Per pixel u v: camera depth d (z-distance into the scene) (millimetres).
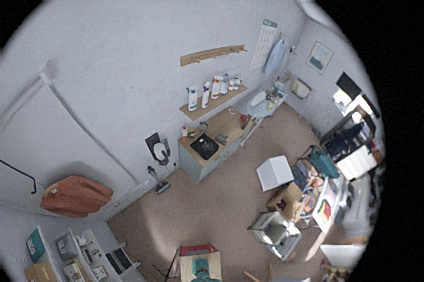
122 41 419
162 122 1075
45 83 289
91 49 361
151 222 1804
